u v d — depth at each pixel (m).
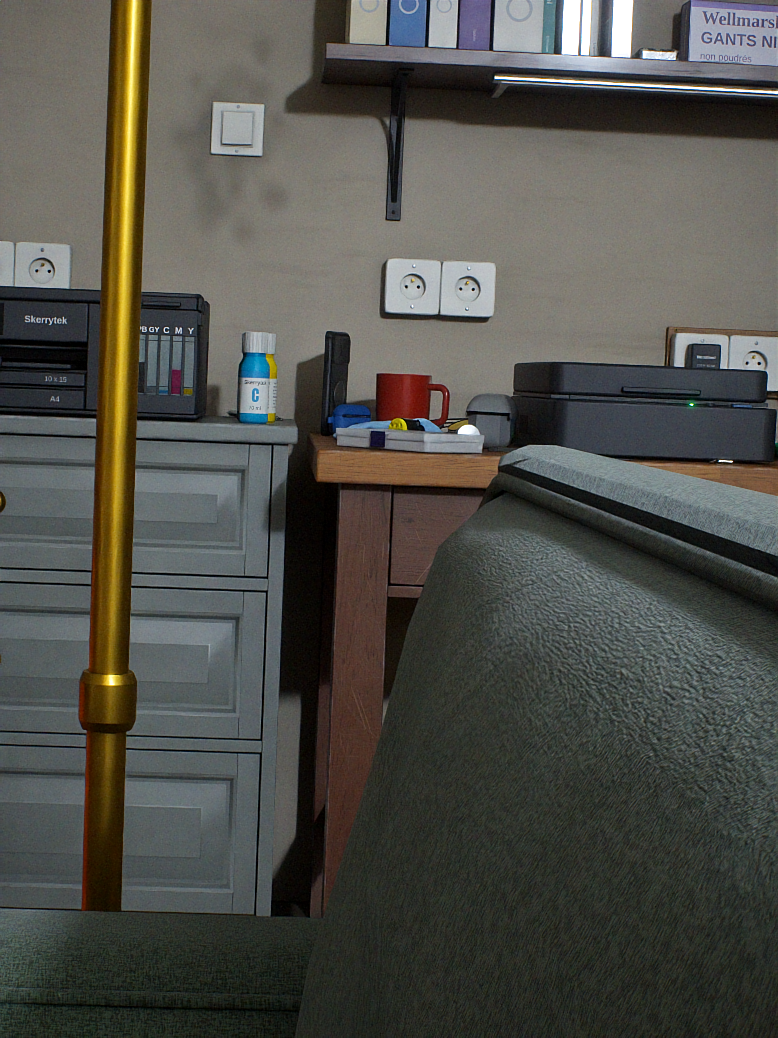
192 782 2.814
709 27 3.166
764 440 2.621
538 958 0.308
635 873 0.288
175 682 2.797
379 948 0.420
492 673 0.434
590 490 0.540
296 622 3.286
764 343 3.245
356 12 2.983
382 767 0.637
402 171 3.245
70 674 2.788
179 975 0.819
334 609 2.575
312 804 3.307
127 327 1.070
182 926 0.861
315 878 3.195
